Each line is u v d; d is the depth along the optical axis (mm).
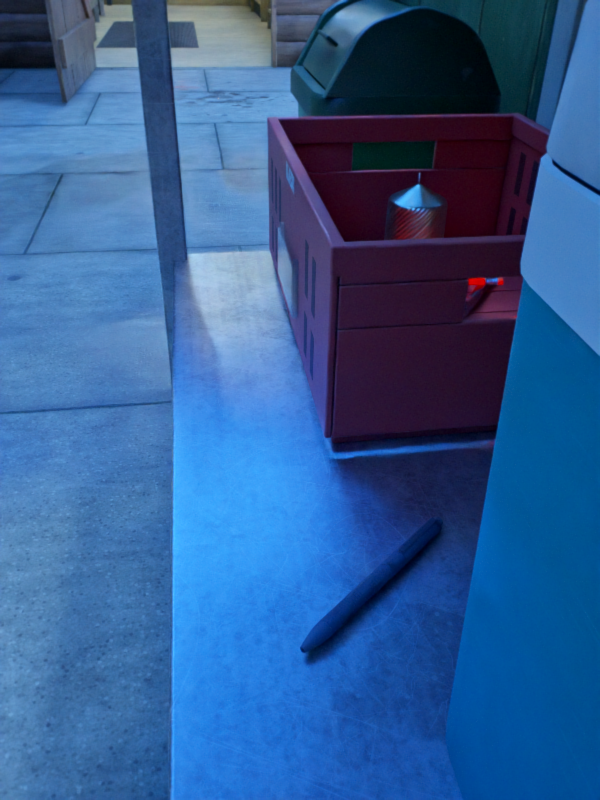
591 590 194
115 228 1602
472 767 311
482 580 278
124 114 2600
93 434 946
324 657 398
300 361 673
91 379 1061
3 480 863
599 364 180
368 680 386
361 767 345
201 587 439
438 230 791
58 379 1060
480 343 522
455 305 501
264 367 663
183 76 3309
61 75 2647
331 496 512
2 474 873
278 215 751
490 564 268
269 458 548
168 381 1060
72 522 804
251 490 516
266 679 385
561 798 224
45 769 567
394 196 793
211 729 361
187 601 429
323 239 488
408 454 555
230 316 750
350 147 817
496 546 260
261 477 528
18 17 3290
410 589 440
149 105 771
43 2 3269
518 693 252
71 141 2254
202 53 3940
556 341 201
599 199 174
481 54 877
